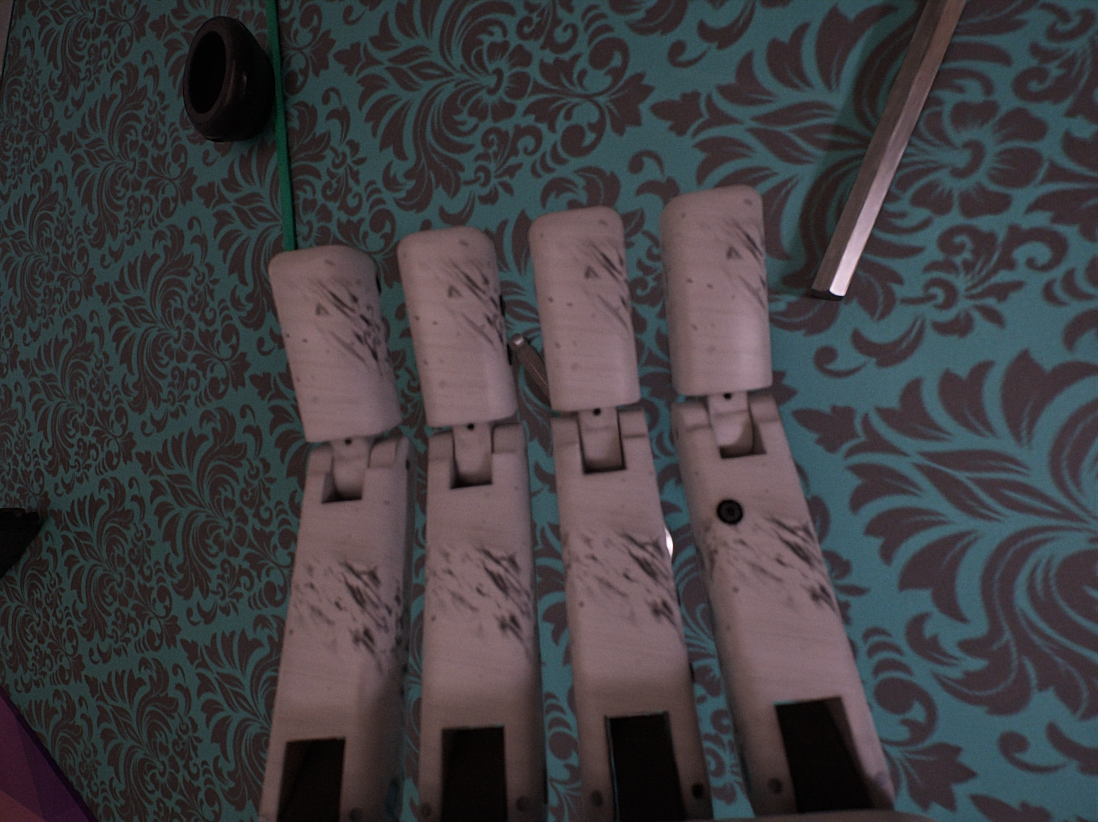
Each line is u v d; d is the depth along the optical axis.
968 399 0.120
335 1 0.205
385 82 0.194
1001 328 0.118
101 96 0.279
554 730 0.166
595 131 0.159
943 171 0.122
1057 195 0.113
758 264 0.069
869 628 0.129
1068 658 0.113
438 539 0.070
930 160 0.123
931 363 0.123
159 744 0.259
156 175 0.258
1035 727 0.115
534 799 0.057
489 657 0.063
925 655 0.124
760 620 0.061
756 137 0.139
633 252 0.154
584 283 0.070
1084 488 0.112
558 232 0.069
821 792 0.053
